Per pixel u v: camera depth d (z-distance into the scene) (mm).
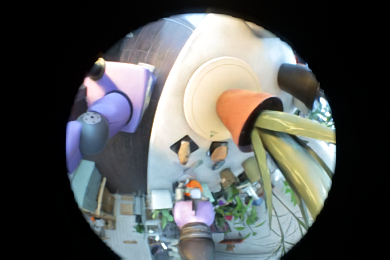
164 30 266
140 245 1091
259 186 1622
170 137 263
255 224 1395
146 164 1320
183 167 397
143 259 780
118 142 866
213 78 154
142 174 1471
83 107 122
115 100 165
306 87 99
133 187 1719
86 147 88
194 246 70
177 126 245
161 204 428
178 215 140
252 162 526
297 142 79
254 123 123
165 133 248
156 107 795
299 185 51
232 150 425
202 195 196
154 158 302
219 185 803
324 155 588
